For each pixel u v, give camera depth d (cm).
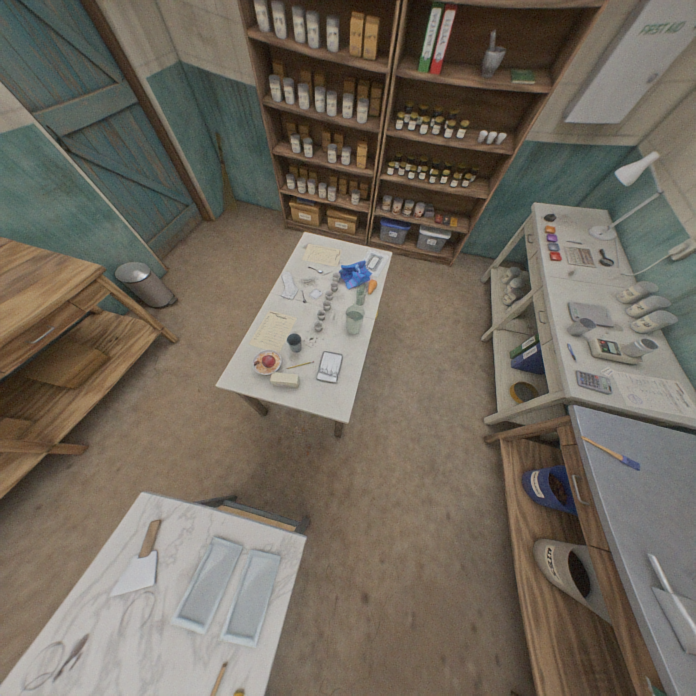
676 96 201.8
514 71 191.7
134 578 86.6
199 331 235.8
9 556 157.1
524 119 209.9
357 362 145.7
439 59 187.9
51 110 187.1
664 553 104.0
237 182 323.2
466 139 214.8
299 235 317.9
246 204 340.8
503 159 227.3
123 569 88.2
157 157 252.1
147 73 224.4
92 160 207.4
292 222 311.7
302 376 138.7
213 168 300.4
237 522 94.7
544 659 134.0
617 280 179.9
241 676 79.0
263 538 92.9
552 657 134.6
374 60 193.5
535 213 218.1
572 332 152.8
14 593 150.7
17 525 163.2
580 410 129.7
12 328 133.2
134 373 211.2
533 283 195.9
